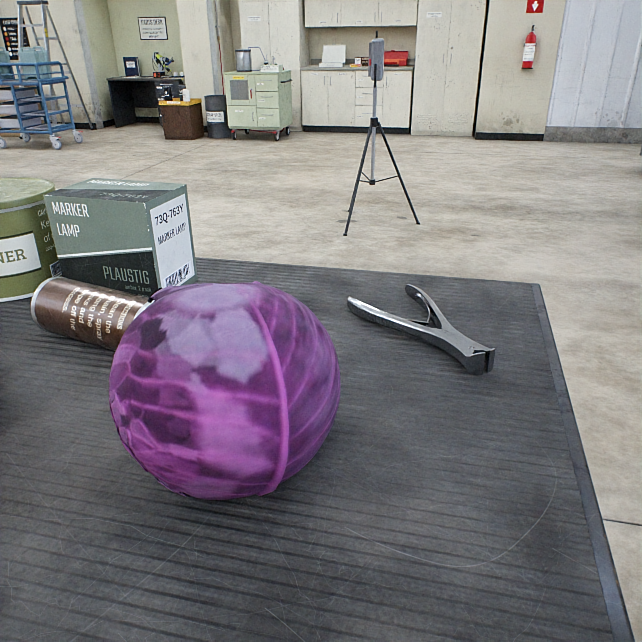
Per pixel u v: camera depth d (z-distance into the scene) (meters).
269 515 0.417
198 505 0.427
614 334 2.737
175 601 0.354
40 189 0.771
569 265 3.559
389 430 0.506
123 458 0.476
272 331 0.363
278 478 0.377
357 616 0.344
